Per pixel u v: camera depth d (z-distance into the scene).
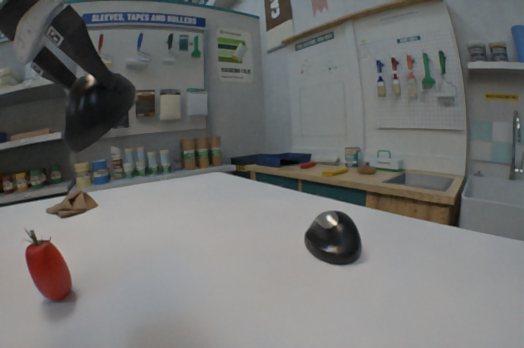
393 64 1.092
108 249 0.334
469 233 0.285
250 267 0.297
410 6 0.944
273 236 0.391
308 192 1.290
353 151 1.359
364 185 0.964
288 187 1.420
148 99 1.581
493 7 0.580
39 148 1.194
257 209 0.539
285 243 0.362
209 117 2.023
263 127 2.455
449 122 0.944
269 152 2.478
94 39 1.324
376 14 1.142
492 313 0.117
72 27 0.114
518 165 0.705
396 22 1.055
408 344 0.132
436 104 0.987
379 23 1.148
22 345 0.088
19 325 0.110
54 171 1.159
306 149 1.842
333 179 1.102
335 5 1.499
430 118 1.033
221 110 2.151
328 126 1.651
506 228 0.472
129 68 1.555
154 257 0.320
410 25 0.990
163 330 0.176
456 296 0.166
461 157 0.924
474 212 0.585
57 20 0.100
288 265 0.296
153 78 1.689
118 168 1.449
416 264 0.248
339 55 1.452
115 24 1.383
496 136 0.805
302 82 1.778
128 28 1.483
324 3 1.573
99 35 1.341
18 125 1.048
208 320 0.196
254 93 2.345
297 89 1.834
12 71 0.802
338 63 1.475
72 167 1.374
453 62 0.843
